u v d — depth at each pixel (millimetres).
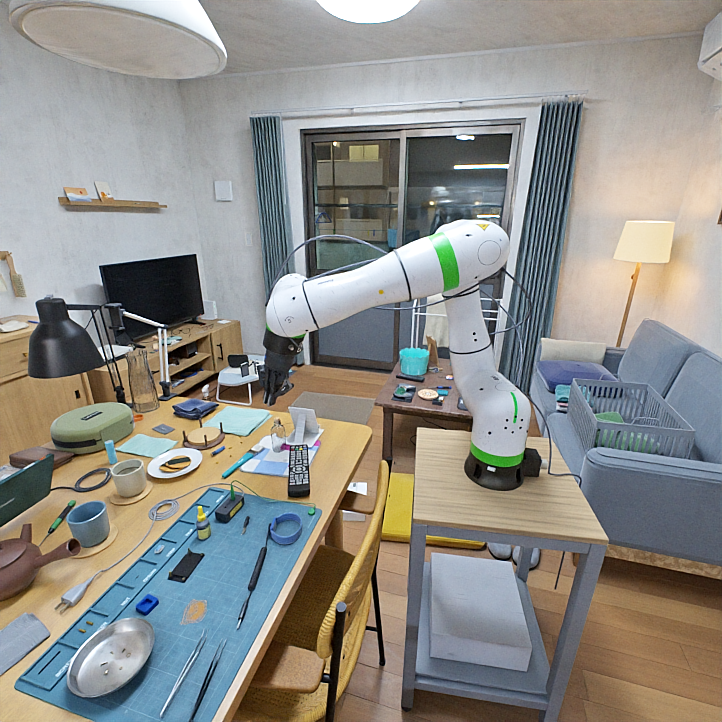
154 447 1108
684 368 1766
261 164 3082
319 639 604
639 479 1340
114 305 1151
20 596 677
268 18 2188
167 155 3146
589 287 2867
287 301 794
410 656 1042
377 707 1134
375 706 1136
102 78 2564
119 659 569
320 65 2856
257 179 3115
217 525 833
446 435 1222
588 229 2748
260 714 762
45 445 1117
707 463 1332
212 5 2060
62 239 2424
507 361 3062
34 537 800
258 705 778
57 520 828
